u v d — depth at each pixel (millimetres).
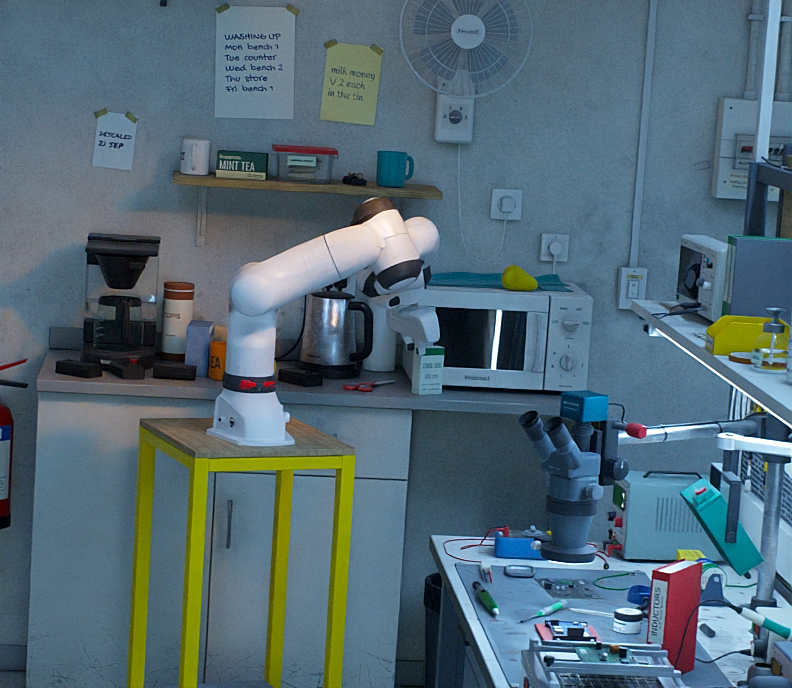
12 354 6343
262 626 5996
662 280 6466
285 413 5348
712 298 4498
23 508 6408
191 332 6008
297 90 6302
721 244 4573
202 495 5159
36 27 6219
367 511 5975
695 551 4672
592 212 6421
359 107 6321
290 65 6288
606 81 6370
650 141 6405
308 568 5984
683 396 6520
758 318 4206
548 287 6219
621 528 4803
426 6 6298
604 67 6364
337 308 6138
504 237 6410
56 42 6229
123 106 6269
